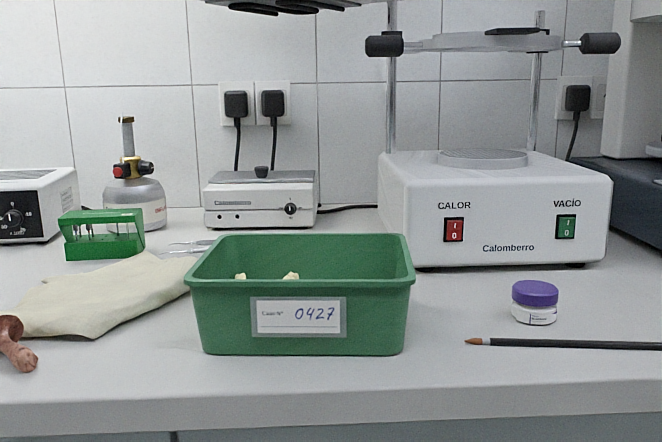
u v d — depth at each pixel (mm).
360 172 976
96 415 400
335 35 921
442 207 606
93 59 913
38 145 941
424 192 602
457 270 643
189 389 406
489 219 612
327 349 447
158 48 913
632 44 805
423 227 611
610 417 445
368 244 553
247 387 408
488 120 964
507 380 412
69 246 694
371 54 645
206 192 805
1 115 927
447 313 528
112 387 411
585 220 617
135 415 402
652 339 471
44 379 423
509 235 618
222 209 813
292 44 921
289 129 953
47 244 770
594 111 959
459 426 441
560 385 411
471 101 955
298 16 911
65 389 409
